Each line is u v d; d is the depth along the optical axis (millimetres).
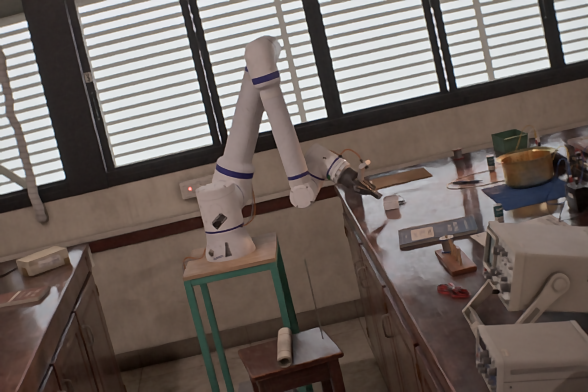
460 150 4978
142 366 5910
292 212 5815
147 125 6812
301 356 3721
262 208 5788
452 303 3069
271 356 3787
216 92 5726
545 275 2544
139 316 5867
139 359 5902
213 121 5715
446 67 5741
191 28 5617
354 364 5265
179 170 5727
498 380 2224
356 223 4256
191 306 4219
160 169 5719
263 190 5782
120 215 5757
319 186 4436
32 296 4166
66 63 5577
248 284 5873
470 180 4473
